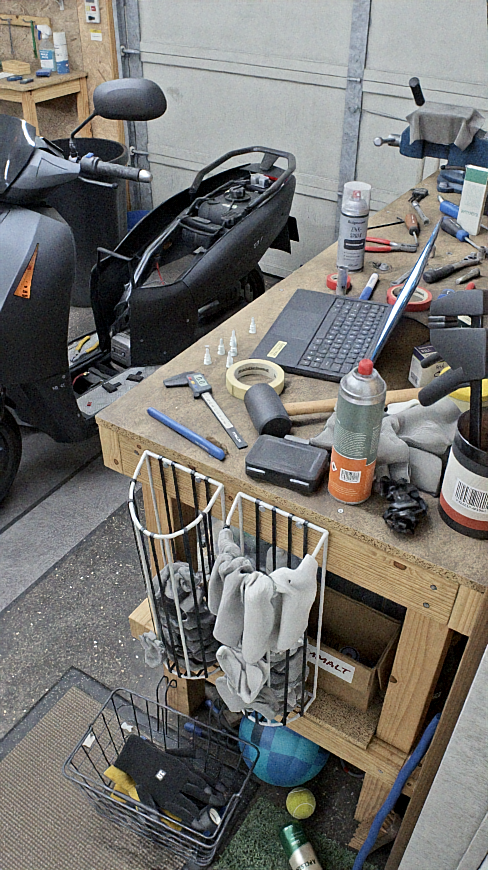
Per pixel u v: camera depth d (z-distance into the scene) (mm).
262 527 1087
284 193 2604
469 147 2041
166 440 1126
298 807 1498
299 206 3390
